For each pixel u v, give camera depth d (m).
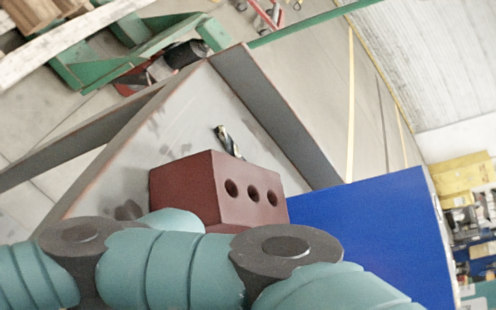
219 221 0.204
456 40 6.633
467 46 6.650
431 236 0.267
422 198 0.274
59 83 1.101
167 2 1.796
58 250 0.091
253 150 0.368
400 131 6.995
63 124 1.073
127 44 1.372
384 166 4.553
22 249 0.090
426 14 6.430
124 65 1.008
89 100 1.191
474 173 8.366
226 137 0.326
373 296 0.072
